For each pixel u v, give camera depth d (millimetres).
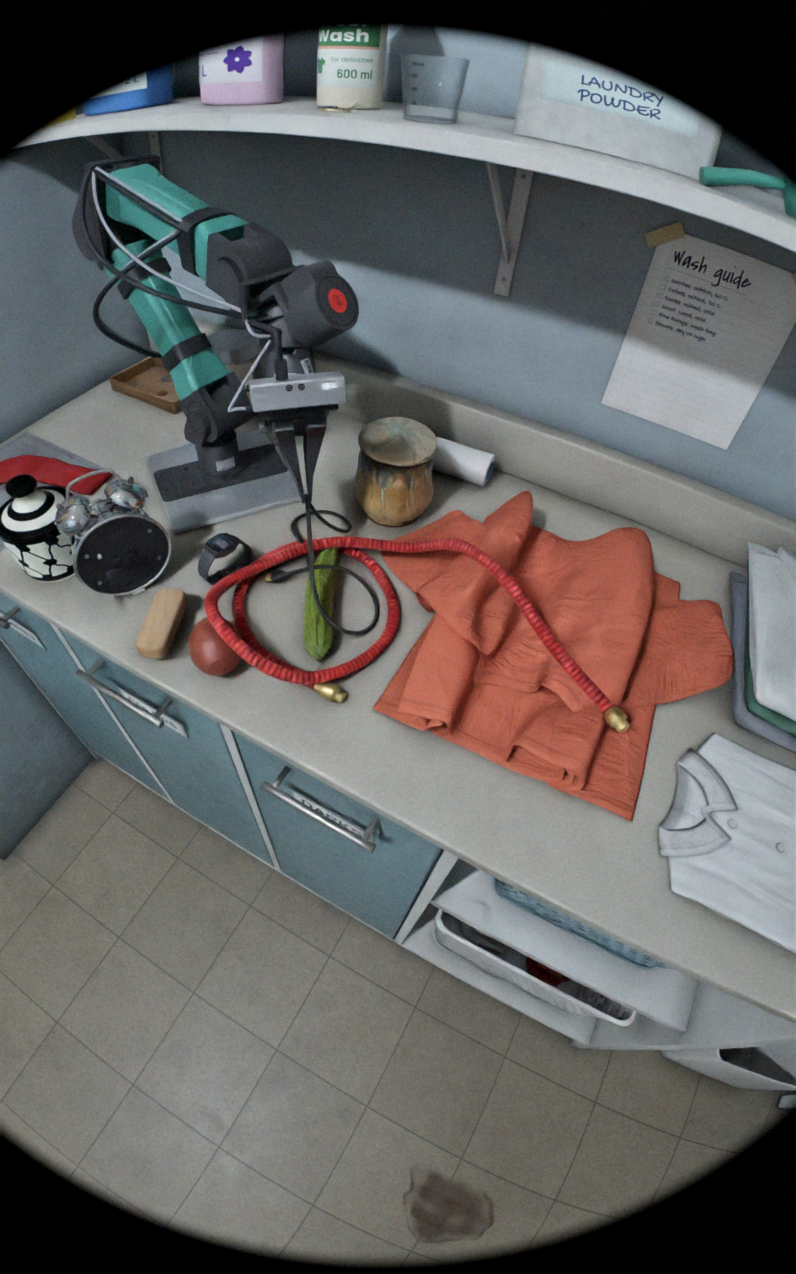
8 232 707
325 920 1282
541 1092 1079
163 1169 938
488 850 514
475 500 838
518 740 544
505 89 532
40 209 731
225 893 1302
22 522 615
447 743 581
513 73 513
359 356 898
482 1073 1100
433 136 408
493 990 1116
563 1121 1043
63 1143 935
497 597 670
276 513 790
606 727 599
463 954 1120
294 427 589
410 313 802
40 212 734
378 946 1254
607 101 368
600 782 558
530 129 414
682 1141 1004
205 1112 1019
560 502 850
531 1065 1112
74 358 929
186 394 694
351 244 764
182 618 661
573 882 500
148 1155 951
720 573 777
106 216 558
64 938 1202
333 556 701
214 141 728
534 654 645
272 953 1228
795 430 648
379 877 831
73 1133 954
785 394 626
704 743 596
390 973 1219
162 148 768
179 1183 924
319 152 683
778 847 517
